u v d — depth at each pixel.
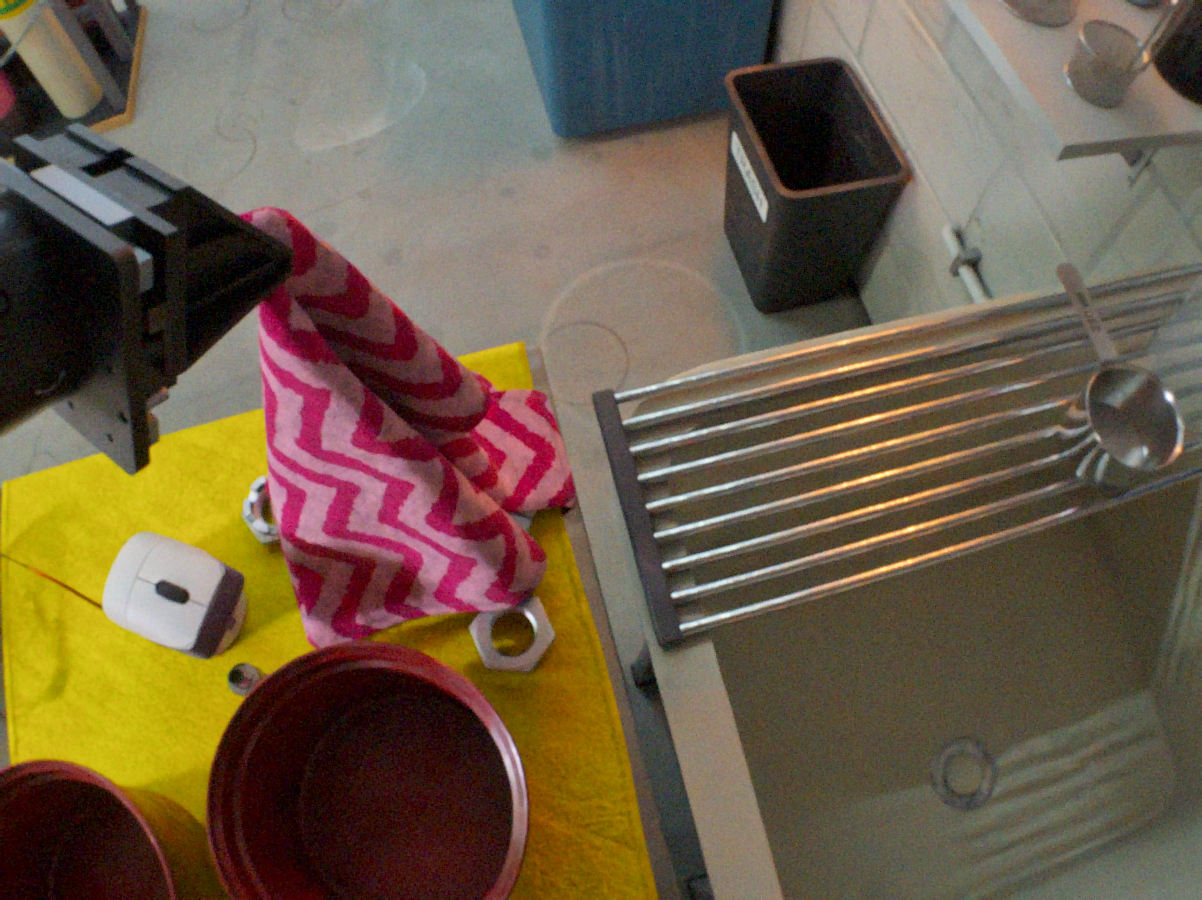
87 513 0.563
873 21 1.251
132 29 2.046
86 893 0.460
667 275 1.676
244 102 1.936
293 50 2.000
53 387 0.202
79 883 0.462
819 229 1.369
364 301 0.350
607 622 0.524
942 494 0.545
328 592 0.503
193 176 1.851
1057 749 0.786
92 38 1.949
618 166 1.788
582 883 0.463
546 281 1.682
